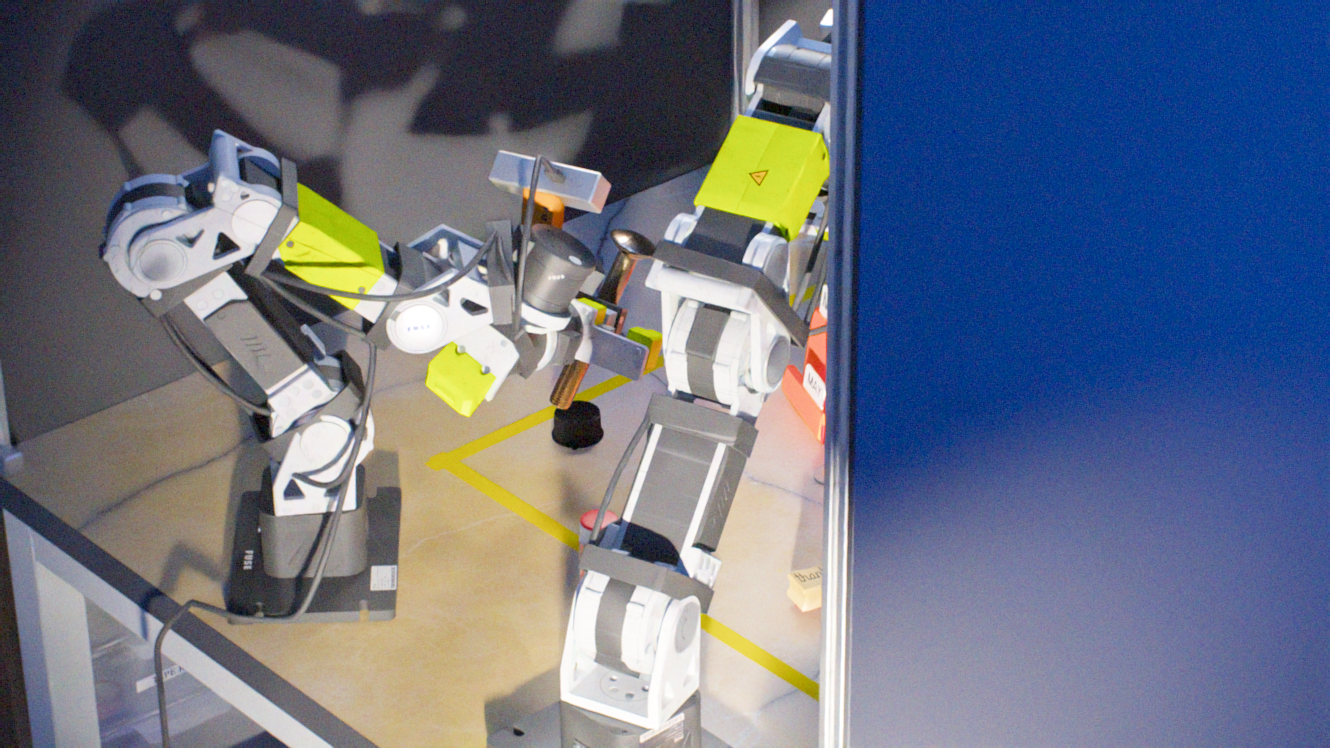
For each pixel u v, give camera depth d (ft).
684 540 7.756
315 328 9.831
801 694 8.243
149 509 8.985
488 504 8.999
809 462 9.177
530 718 8.110
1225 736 7.600
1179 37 6.487
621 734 7.737
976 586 6.720
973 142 6.180
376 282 8.292
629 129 10.435
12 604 10.115
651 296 9.991
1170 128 6.580
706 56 10.546
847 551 6.412
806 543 8.828
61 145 8.990
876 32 5.882
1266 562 7.437
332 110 9.586
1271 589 7.495
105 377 9.393
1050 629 6.958
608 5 10.171
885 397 6.289
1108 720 7.241
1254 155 6.810
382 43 9.618
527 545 8.825
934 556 6.585
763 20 10.536
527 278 8.393
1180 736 7.468
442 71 9.815
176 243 8.109
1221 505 7.223
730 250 7.699
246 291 8.282
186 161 9.298
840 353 6.244
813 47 8.063
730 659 8.373
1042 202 6.390
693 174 10.683
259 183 8.182
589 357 8.741
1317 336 7.228
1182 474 7.074
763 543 8.829
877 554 6.457
